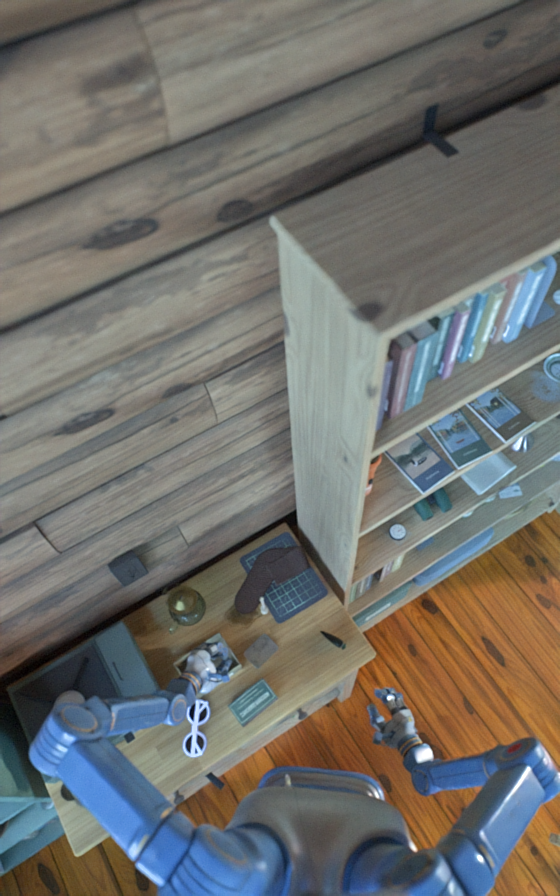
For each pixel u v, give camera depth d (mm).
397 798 2236
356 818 1106
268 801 1130
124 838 928
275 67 754
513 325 1151
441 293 804
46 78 633
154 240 846
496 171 909
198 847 898
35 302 823
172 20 663
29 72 625
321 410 1140
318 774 2110
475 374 1167
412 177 906
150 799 958
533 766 1080
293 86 797
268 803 1126
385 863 979
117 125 696
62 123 663
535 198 883
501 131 950
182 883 882
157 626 1707
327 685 1632
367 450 1061
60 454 1087
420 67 888
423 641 2489
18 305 810
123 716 1159
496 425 1538
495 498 2264
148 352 1034
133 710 1184
